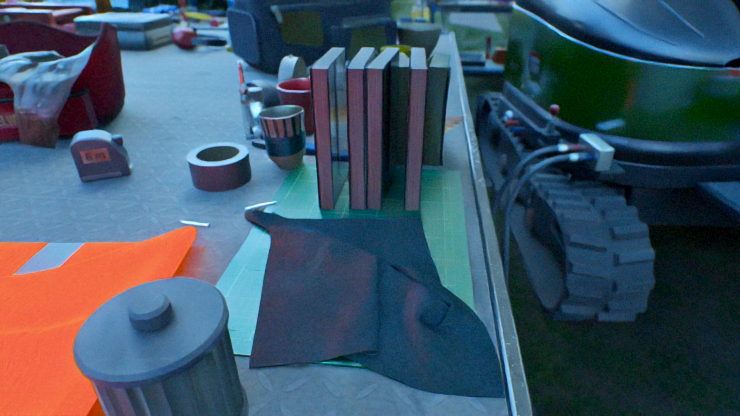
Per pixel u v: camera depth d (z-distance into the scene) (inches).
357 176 25.90
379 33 59.09
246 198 28.47
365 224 25.45
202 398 12.53
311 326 18.59
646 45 61.80
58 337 16.93
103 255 22.47
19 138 36.11
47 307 19.26
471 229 25.30
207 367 12.47
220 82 53.12
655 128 65.71
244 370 16.87
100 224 25.82
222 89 50.48
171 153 34.74
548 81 76.97
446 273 21.69
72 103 36.00
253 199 28.36
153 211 27.08
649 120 65.45
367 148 25.41
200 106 45.07
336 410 15.40
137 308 12.15
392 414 15.27
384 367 16.77
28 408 14.81
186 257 23.05
